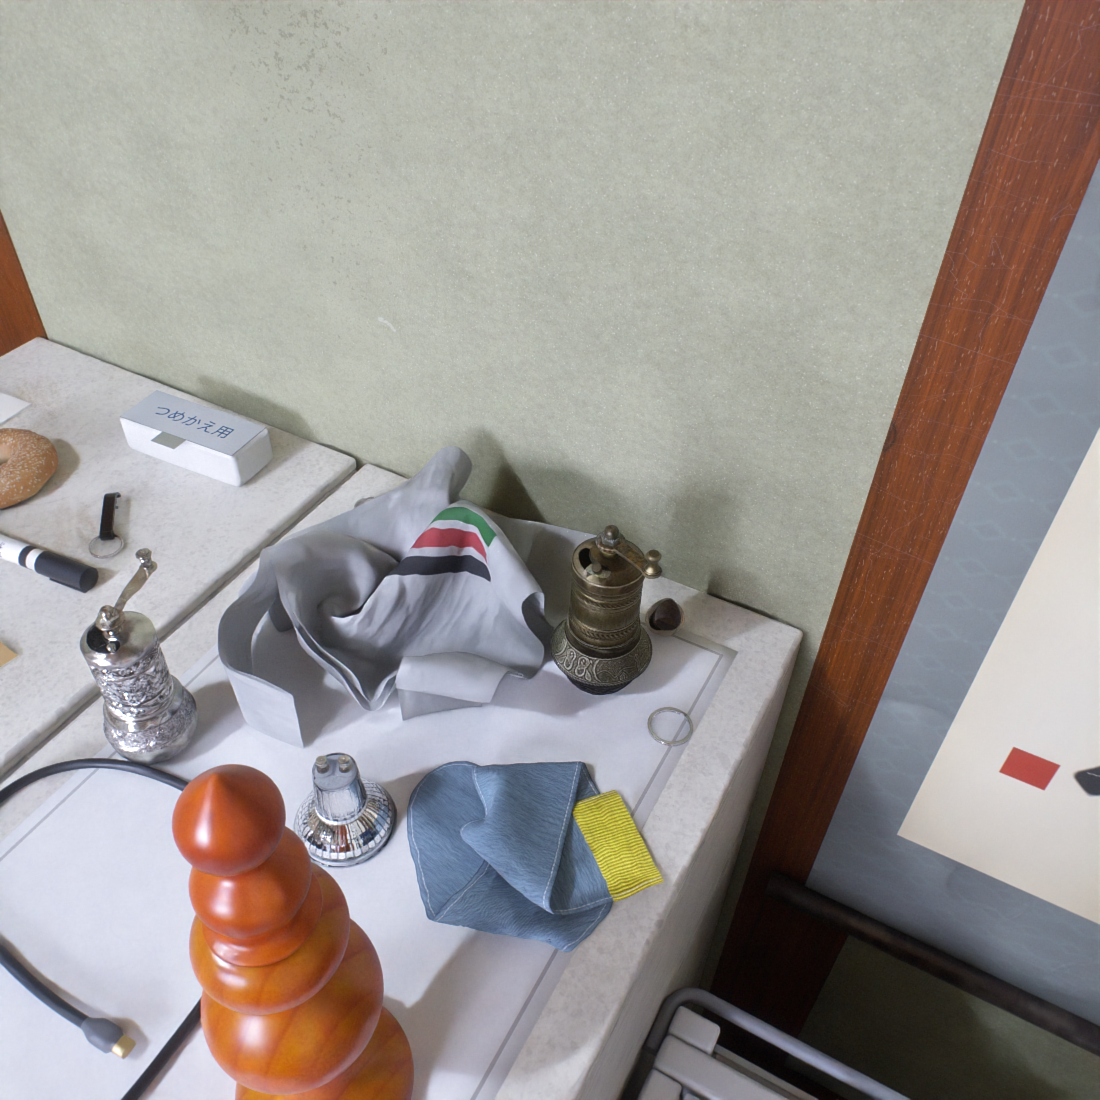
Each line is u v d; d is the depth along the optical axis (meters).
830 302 0.554
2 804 0.584
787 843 0.876
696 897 0.679
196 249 0.787
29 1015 0.496
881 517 0.621
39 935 0.527
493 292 0.666
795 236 0.540
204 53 0.664
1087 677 0.611
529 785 0.588
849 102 0.486
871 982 0.949
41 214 0.857
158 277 0.831
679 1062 0.692
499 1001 0.508
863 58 0.471
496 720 0.640
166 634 0.703
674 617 0.709
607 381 0.665
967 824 0.742
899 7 0.451
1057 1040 0.861
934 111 0.470
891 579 0.646
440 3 0.559
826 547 0.659
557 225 0.610
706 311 0.595
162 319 0.864
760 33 0.487
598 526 0.753
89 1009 0.499
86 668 0.662
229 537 0.761
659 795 0.602
